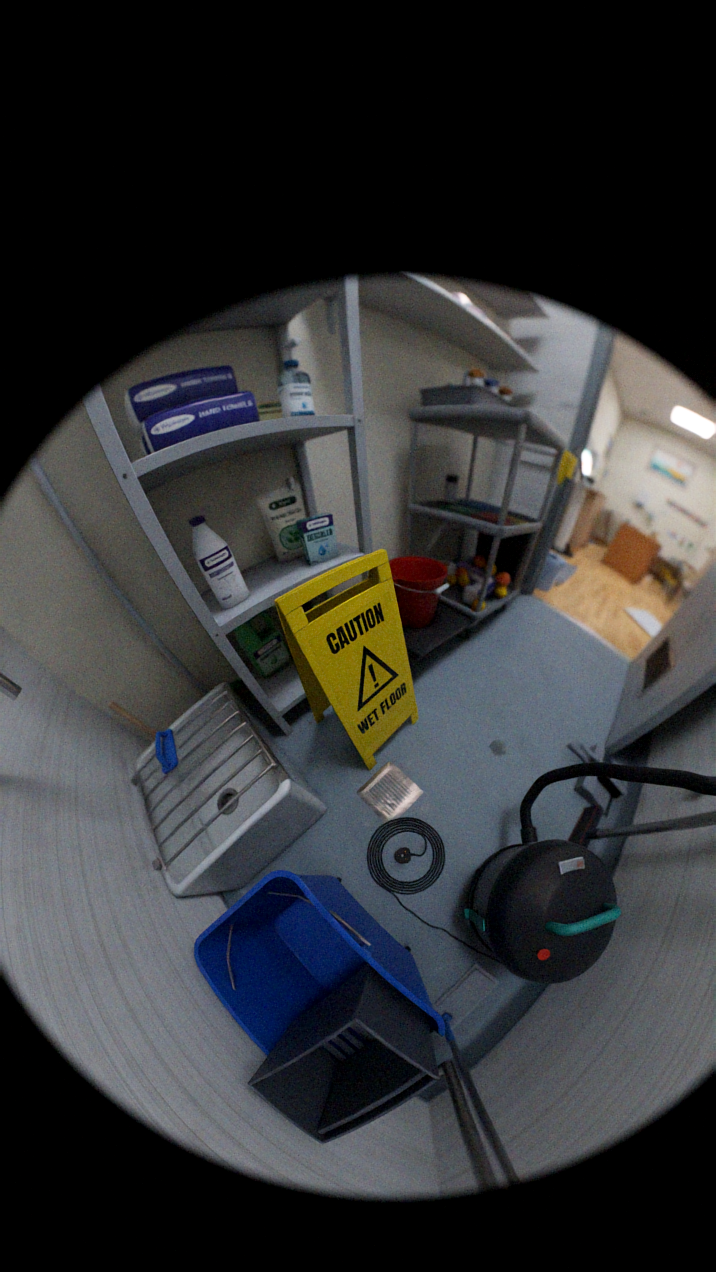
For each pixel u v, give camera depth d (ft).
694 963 0.431
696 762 1.383
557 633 4.034
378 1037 0.533
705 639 1.309
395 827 2.374
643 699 2.331
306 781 2.569
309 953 1.596
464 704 3.131
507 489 1.593
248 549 1.875
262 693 2.189
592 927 0.850
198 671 2.336
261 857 1.890
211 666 2.447
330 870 2.169
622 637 4.236
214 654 2.386
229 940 1.034
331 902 1.305
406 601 2.690
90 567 0.789
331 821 2.414
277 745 2.606
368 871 2.173
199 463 0.777
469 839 2.314
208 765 2.404
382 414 1.428
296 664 1.739
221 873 1.487
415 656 2.790
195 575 1.641
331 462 1.676
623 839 1.898
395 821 2.399
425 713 3.061
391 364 0.876
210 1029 0.561
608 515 7.679
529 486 2.876
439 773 2.672
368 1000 0.733
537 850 1.401
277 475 1.468
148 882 1.046
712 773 1.069
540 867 1.269
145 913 0.846
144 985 0.485
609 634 4.228
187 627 1.916
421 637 3.015
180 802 1.469
